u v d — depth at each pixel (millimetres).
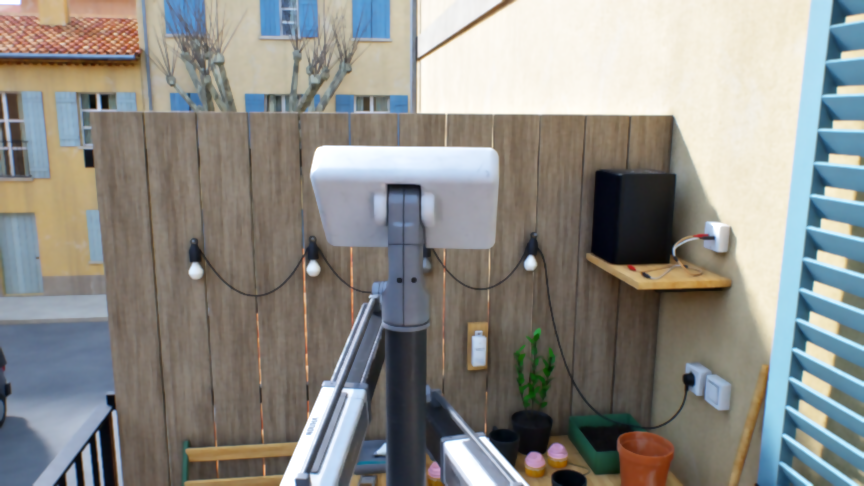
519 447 1999
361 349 1351
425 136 1880
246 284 1892
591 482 1844
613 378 2111
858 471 1291
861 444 1282
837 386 1250
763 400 1577
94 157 1772
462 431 1294
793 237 1329
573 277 2022
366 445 2008
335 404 1153
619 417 2112
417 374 822
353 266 1924
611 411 2132
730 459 1716
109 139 1769
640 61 2177
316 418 1160
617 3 2344
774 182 1522
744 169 1633
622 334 2081
